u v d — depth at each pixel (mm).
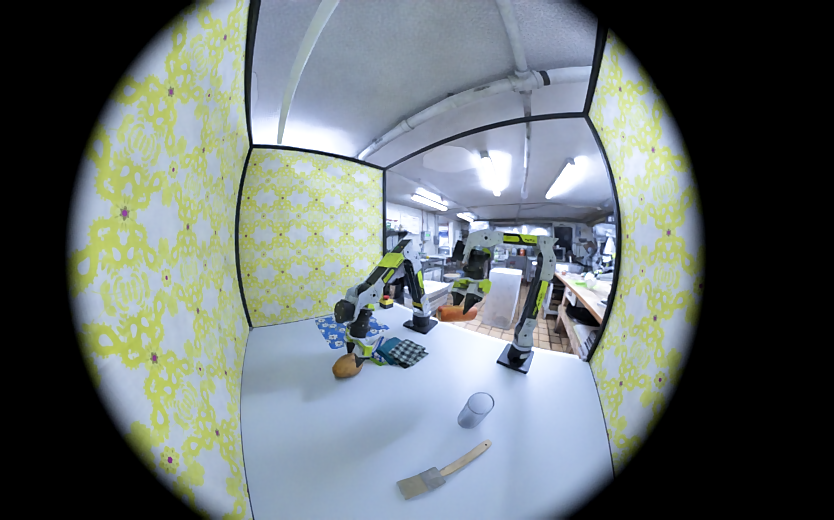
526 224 3490
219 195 271
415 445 144
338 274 881
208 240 233
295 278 719
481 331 1713
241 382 215
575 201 1042
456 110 572
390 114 692
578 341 396
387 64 297
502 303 1669
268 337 515
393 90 479
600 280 511
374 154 1228
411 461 101
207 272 222
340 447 132
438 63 256
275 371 332
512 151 800
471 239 407
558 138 353
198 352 96
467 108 527
